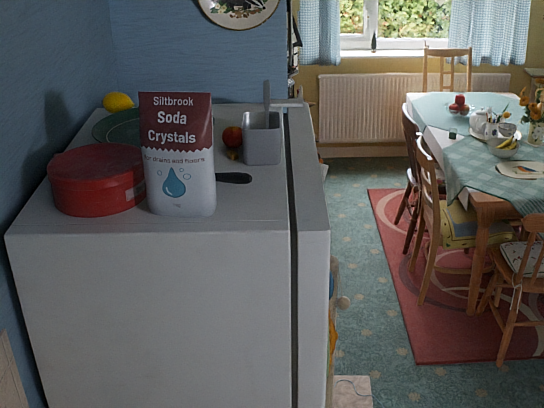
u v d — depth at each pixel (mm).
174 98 1076
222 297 1150
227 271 1125
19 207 1253
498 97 4459
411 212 4052
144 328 1183
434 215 3292
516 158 3485
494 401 2860
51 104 1452
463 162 3452
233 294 1147
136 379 1241
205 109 1069
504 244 3196
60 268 1126
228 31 2018
